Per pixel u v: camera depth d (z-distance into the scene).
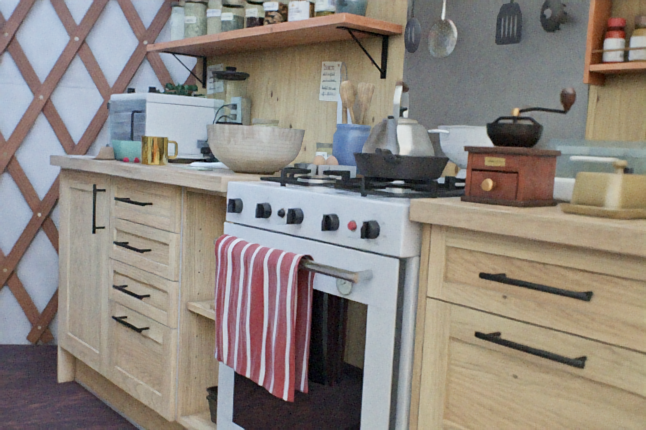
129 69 3.163
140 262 2.231
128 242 2.288
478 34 1.919
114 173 2.263
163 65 3.170
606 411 1.084
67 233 2.701
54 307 3.269
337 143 2.131
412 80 2.107
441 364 1.323
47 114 3.180
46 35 3.169
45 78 3.152
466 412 1.292
